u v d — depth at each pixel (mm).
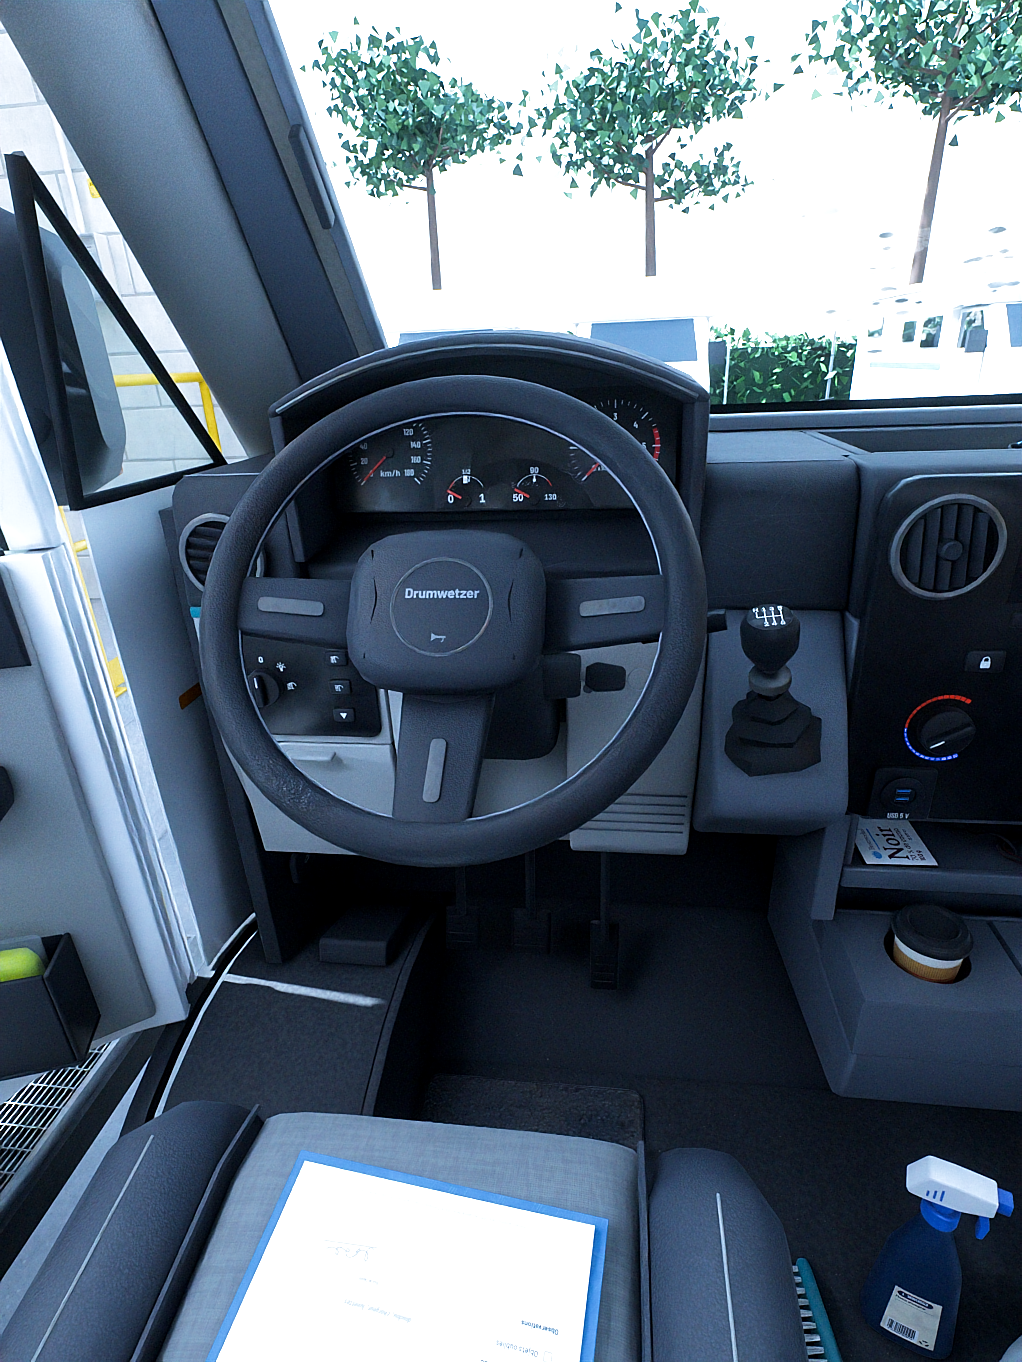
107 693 859
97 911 877
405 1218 491
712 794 719
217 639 547
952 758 722
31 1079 973
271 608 566
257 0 594
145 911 912
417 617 536
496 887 1297
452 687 528
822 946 881
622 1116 1067
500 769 983
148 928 922
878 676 697
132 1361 436
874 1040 758
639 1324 455
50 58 631
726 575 719
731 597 725
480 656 522
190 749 1021
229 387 985
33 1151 1065
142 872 898
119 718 888
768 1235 462
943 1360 802
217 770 1092
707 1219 465
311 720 849
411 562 547
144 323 3138
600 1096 1097
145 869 910
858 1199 957
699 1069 1133
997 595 652
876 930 829
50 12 599
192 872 1030
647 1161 1013
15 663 734
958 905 895
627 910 1277
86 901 869
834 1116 1061
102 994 925
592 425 550
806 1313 818
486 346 651
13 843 820
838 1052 814
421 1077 1132
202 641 548
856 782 746
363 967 1072
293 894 1099
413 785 521
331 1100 914
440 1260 469
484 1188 509
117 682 2630
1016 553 636
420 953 1115
